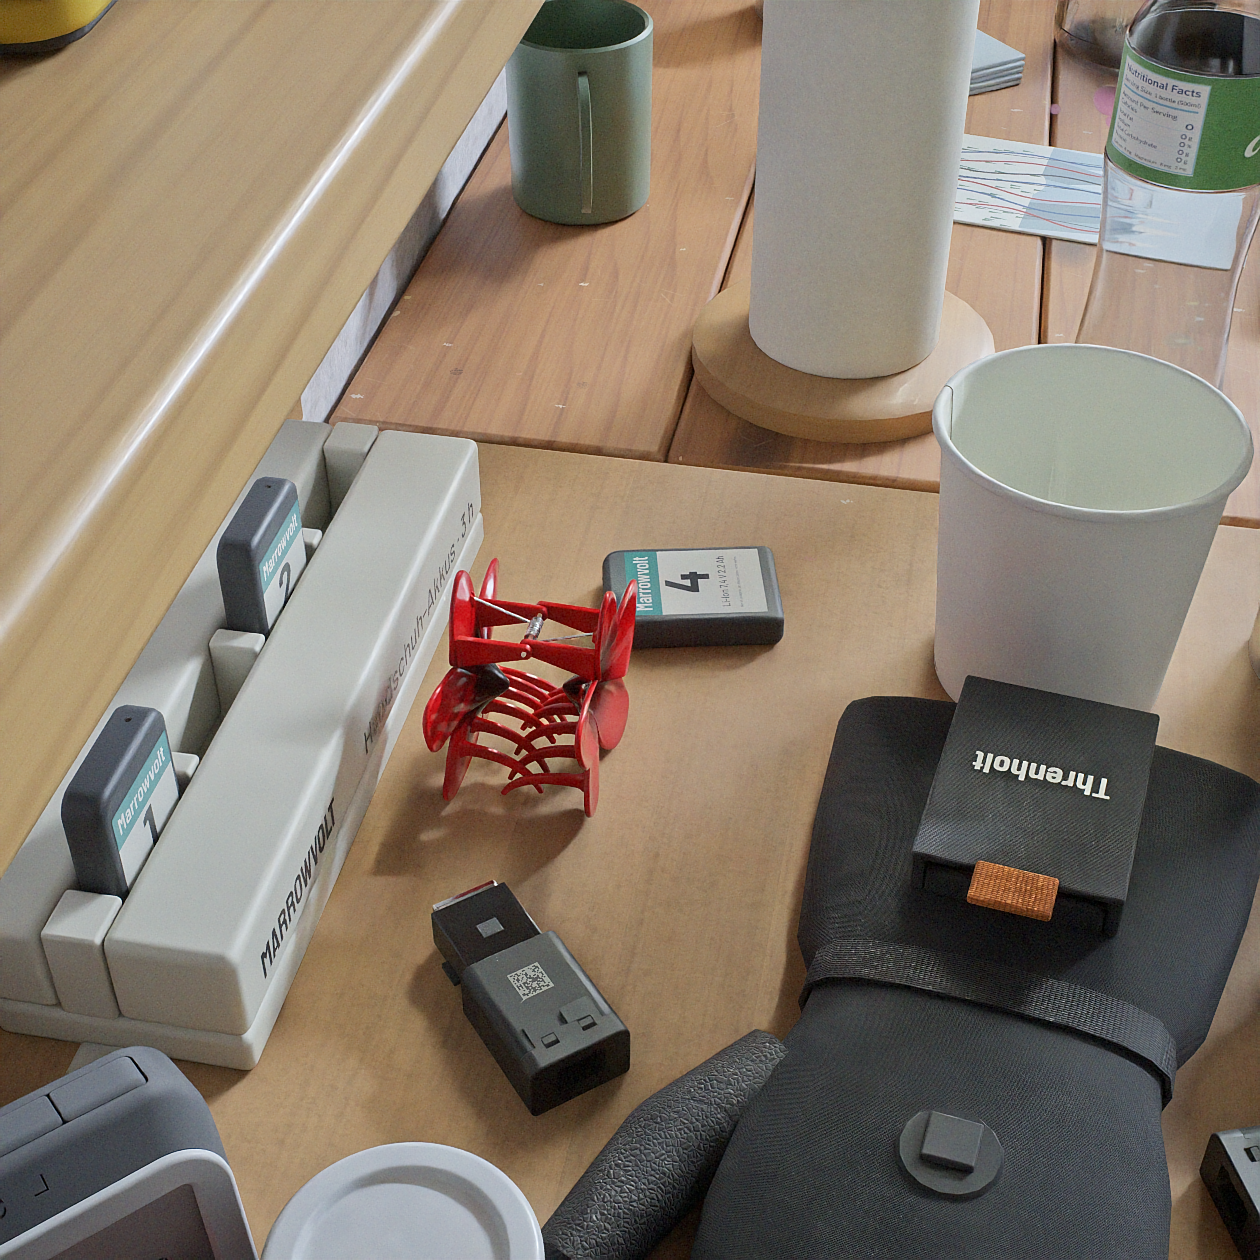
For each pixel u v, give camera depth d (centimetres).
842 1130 44.9
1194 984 49.7
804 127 76.5
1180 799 54.3
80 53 24.5
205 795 52.7
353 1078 50.8
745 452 81.5
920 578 68.1
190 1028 50.4
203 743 59.1
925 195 78.2
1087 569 56.0
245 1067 50.7
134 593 17.8
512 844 57.6
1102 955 49.7
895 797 54.5
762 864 57.0
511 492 72.2
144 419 17.8
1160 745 61.2
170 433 18.2
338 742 54.8
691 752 60.9
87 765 49.3
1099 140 106.0
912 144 76.3
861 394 82.2
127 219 20.9
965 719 54.2
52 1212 38.4
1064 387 62.2
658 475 73.1
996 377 61.3
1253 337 89.2
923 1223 42.8
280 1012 52.6
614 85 92.9
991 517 56.5
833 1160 44.2
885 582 67.9
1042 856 50.0
